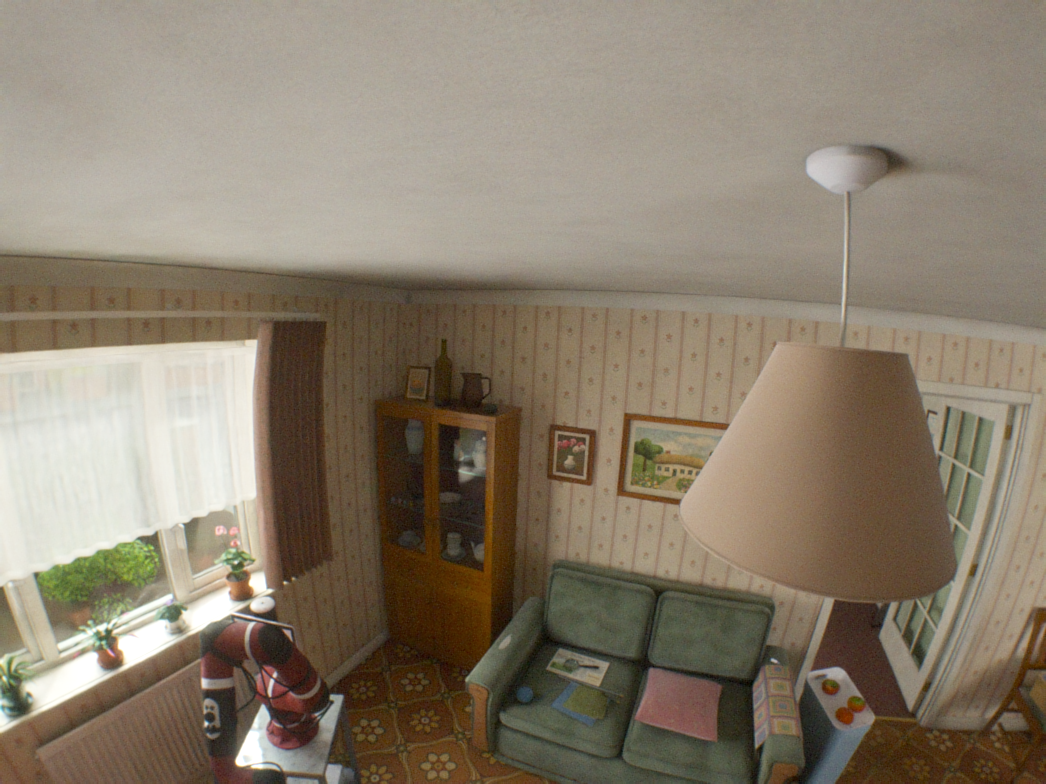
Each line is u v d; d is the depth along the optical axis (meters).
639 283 1.789
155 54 0.227
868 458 0.322
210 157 0.442
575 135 0.425
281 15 0.217
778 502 0.355
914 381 0.348
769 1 0.191
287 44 0.250
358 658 2.509
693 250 0.994
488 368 2.603
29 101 0.230
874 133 0.313
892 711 1.932
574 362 2.396
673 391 2.208
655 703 1.697
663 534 2.305
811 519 0.330
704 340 2.118
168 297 1.382
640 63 0.281
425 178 0.580
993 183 0.331
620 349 2.290
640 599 2.104
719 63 0.266
